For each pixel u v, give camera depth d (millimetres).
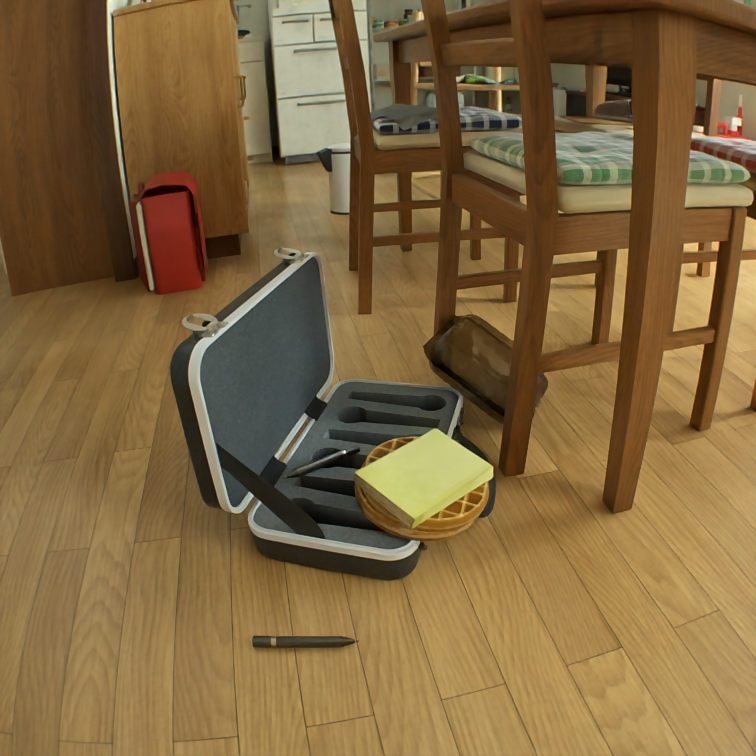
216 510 928
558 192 807
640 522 860
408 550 766
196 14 1725
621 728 571
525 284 850
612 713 590
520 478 971
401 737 588
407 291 1728
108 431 1138
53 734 551
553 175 781
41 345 1533
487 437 1078
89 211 1903
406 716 611
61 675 634
